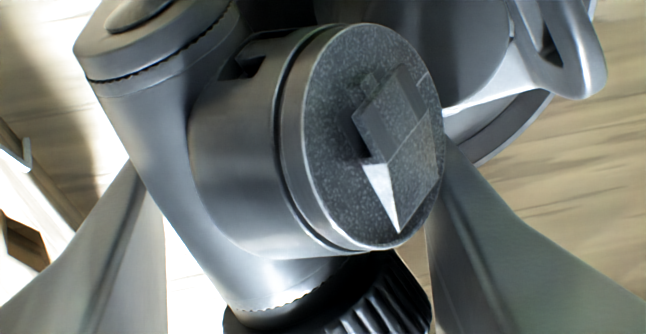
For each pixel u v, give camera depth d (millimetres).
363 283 149
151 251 149
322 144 126
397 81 131
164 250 161
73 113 174
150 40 130
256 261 142
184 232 143
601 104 191
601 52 139
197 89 133
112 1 146
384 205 133
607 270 202
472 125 178
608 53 188
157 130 135
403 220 135
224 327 154
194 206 139
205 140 131
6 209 166
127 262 135
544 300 117
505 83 156
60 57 170
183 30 131
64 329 118
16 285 170
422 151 135
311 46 129
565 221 197
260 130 127
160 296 153
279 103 127
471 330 130
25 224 178
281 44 131
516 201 194
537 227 196
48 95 172
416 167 135
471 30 146
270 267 143
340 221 128
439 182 140
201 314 189
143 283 143
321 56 127
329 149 127
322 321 146
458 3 145
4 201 165
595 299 116
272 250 136
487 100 158
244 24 138
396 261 153
